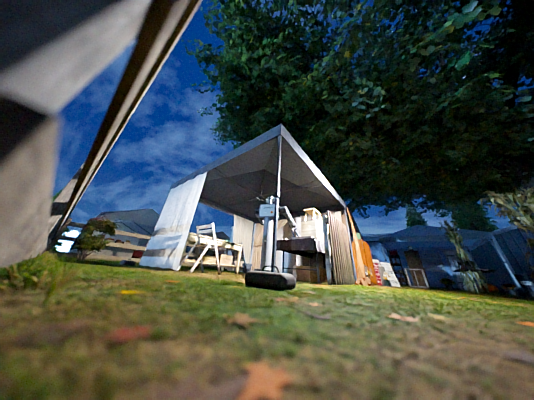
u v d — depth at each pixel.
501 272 8.470
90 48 0.168
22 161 0.112
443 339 0.308
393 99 2.895
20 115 0.108
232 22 2.872
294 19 2.731
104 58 0.214
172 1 0.241
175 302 0.456
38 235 0.481
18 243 0.280
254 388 0.141
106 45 0.196
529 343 0.342
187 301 0.454
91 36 0.156
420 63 2.545
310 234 2.802
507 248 8.084
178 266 2.392
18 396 0.114
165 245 2.668
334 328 0.334
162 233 2.969
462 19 1.794
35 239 0.475
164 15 0.251
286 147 2.560
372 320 0.411
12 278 0.503
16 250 0.305
